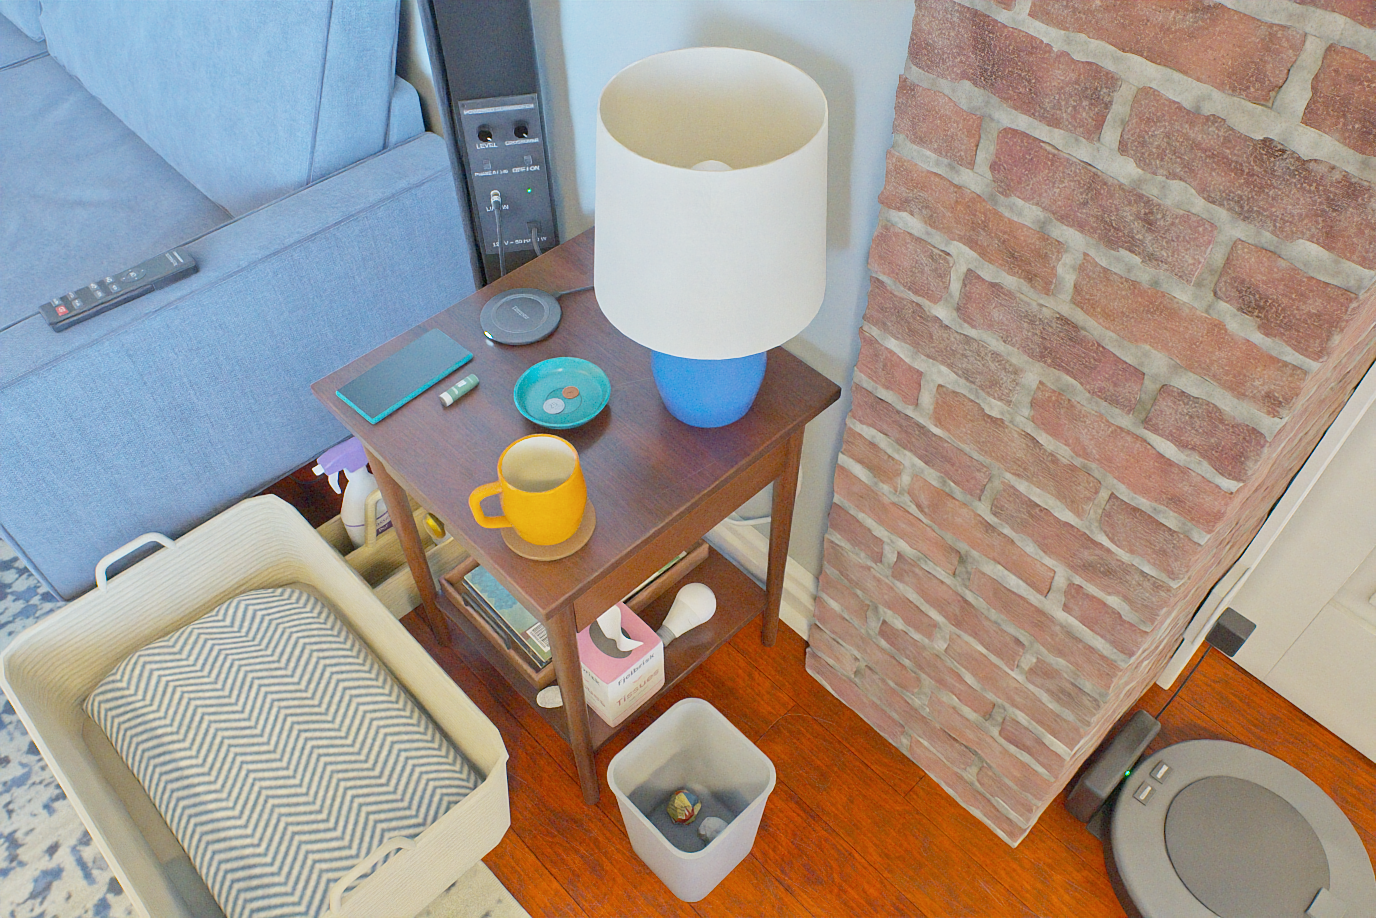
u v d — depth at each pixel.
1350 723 1.540
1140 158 0.763
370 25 1.475
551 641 1.156
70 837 1.464
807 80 0.977
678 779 1.497
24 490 1.357
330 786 1.415
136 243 1.690
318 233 1.462
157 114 1.740
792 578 1.664
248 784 1.421
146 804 1.484
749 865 1.451
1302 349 0.749
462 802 1.284
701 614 1.514
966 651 1.280
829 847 1.468
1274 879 1.354
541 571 1.066
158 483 1.499
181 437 1.483
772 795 1.516
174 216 1.729
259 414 1.558
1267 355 0.780
